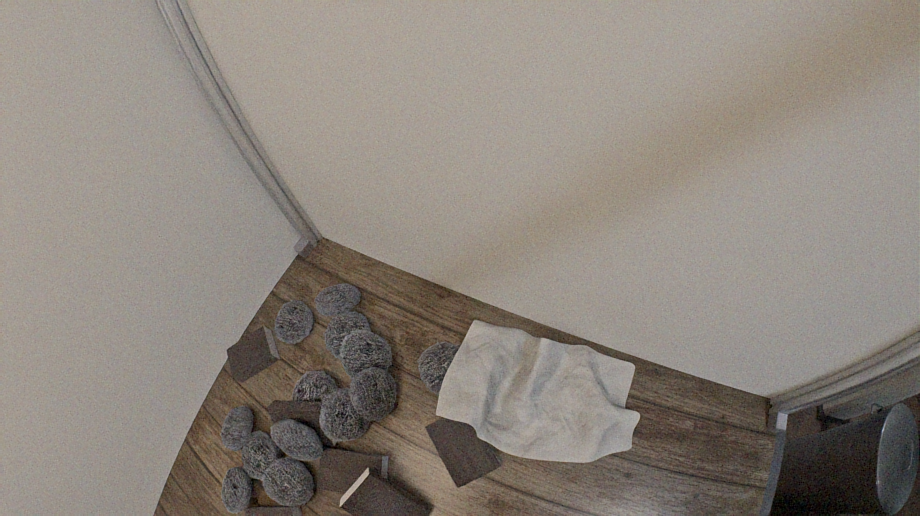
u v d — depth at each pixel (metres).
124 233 0.267
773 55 0.103
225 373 0.481
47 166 0.132
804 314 0.222
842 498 0.369
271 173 0.472
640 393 0.434
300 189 0.498
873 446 0.342
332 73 0.254
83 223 0.202
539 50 0.173
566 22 0.151
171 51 0.241
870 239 0.128
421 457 0.408
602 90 0.177
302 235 0.608
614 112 0.186
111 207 0.239
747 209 0.186
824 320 0.210
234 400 0.452
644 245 0.271
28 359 0.117
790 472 0.660
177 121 0.297
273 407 0.393
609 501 0.350
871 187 0.107
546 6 0.147
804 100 0.108
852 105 0.087
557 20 0.152
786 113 0.121
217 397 0.453
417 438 0.424
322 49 0.232
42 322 0.146
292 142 0.384
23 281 0.117
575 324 0.463
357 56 0.228
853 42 0.064
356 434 0.404
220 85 0.318
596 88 0.178
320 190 0.467
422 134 0.280
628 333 0.416
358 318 0.507
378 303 0.552
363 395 0.396
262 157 0.439
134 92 0.218
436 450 0.413
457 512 0.360
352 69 0.242
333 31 0.212
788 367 0.299
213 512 0.327
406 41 0.202
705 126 0.160
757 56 0.109
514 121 0.228
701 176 0.189
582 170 0.238
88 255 0.216
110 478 0.218
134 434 0.289
